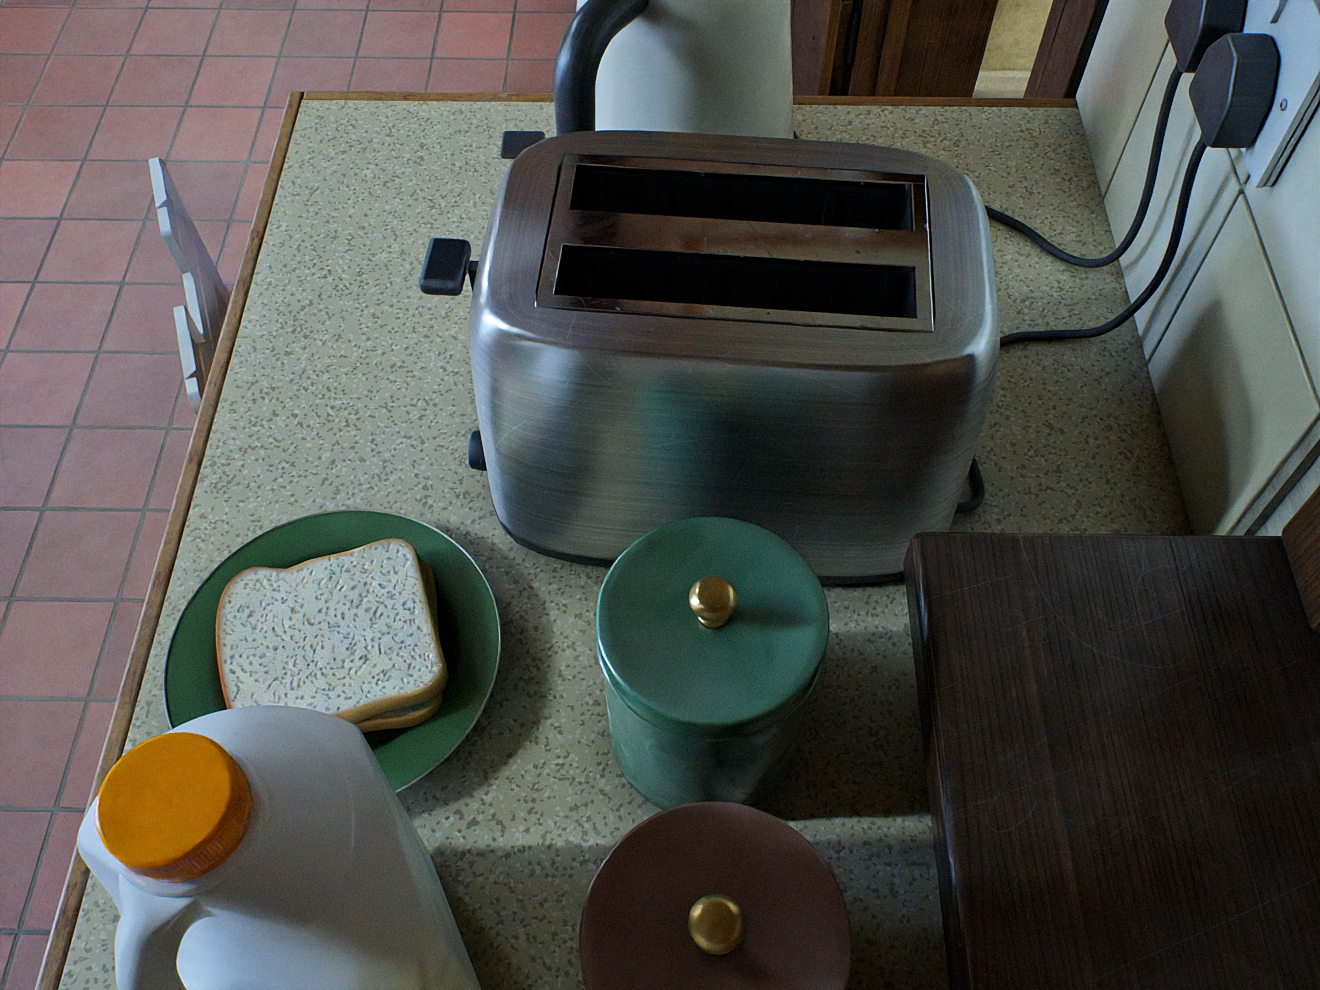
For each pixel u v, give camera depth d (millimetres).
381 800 403
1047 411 753
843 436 561
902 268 563
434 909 441
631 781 609
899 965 571
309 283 811
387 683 610
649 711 503
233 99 2292
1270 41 590
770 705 500
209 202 2138
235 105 2282
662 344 536
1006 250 830
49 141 2225
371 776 407
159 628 668
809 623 522
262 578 644
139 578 1718
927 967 571
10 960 1432
